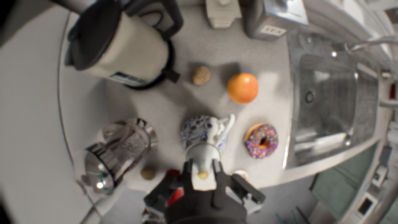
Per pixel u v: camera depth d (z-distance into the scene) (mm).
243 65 332
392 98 326
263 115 358
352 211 634
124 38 135
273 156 383
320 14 246
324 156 396
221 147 260
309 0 202
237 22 309
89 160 141
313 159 394
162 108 346
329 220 1170
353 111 384
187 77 334
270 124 331
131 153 239
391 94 338
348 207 653
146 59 211
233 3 226
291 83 341
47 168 107
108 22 104
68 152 182
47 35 86
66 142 184
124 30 128
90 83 273
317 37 313
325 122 553
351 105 396
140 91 335
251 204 117
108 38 111
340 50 276
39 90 102
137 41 164
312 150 425
